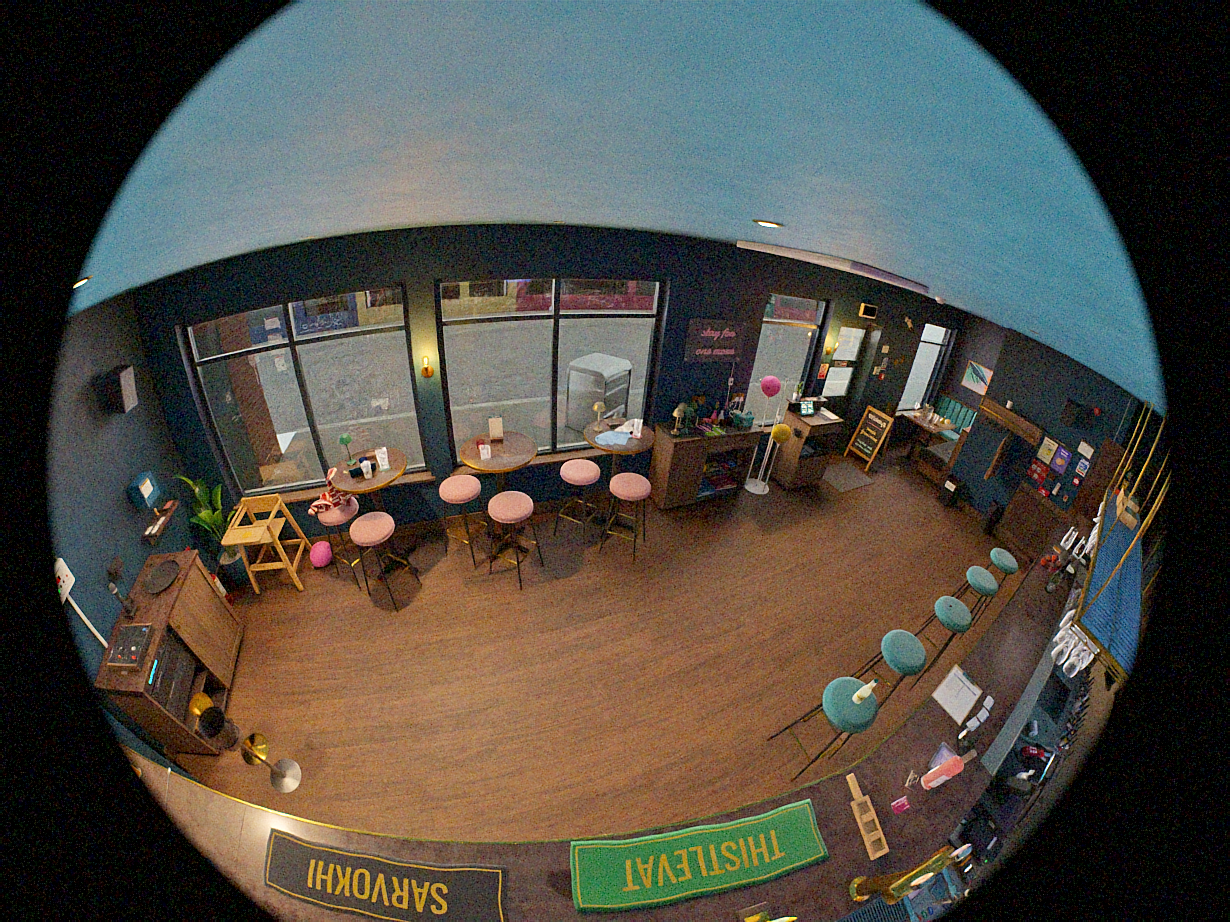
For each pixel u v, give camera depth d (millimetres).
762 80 113
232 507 2743
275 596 2739
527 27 86
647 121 196
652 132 220
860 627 3010
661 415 4069
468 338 3080
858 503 4673
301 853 699
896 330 4847
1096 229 84
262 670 2142
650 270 3202
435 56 100
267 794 1418
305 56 70
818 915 674
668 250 3155
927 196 199
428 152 271
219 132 100
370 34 71
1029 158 75
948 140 103
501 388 3422
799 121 149
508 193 640
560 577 3406
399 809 1634
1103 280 137
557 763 2054
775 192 372
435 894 731
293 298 2309
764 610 3198
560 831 1689
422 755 1962
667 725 2320
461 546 3607
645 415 4121
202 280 1819
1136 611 660
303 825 792
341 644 2521
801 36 72
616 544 3819
